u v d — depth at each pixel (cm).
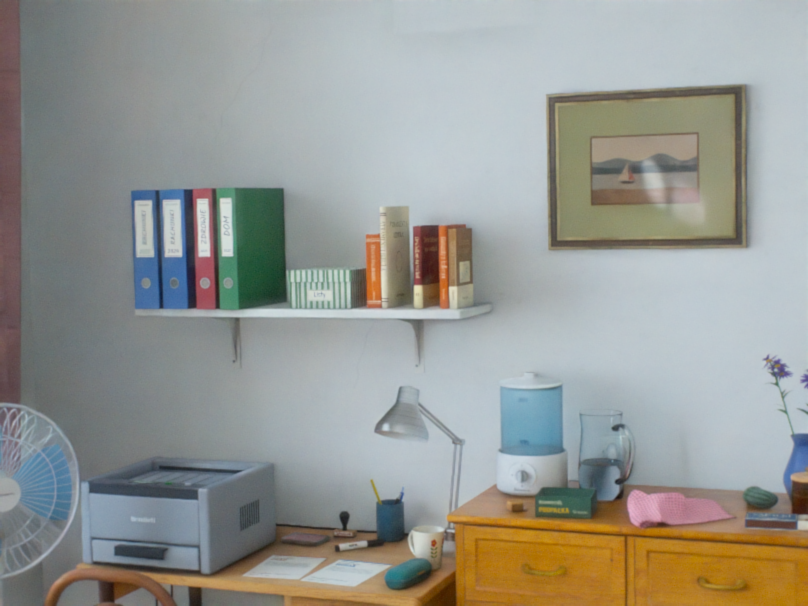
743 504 322.3
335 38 371.4
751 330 336.4
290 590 322.9
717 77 335.0
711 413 341.5
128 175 398.6
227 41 383.5
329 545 361.0
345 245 374.8
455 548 347.6
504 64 354.6
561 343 354.4
